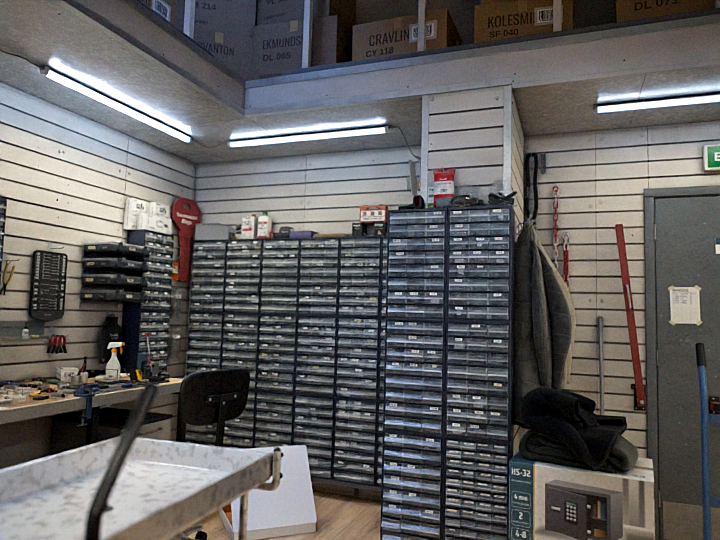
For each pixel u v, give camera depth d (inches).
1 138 118.69
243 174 174.21
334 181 162.75
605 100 118.73
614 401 131.19
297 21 138.92
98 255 143.05
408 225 111.83
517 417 104.29
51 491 65.95
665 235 130.48
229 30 143.09
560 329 105.13
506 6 122.44
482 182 112.44
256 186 172.13
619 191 134.78
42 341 127.80
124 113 135.33
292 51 138.62
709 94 113.41
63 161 133.71
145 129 146.96
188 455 77.87
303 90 128.71
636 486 84.03
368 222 154.06
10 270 120.53
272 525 123.01
